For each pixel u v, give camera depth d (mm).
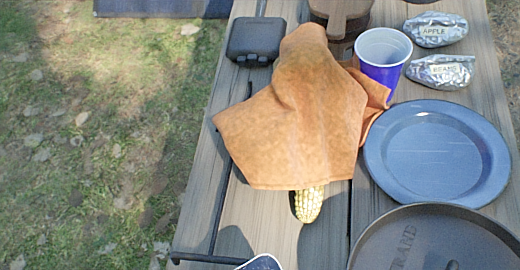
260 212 802
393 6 1077
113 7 2404
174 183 1794
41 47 2332
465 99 902
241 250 765
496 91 906
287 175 751
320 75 784
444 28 961
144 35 2312
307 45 800
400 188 782
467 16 1035
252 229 785
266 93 814
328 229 772
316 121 787
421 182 803
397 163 830
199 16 2340
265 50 984
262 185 753
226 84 983
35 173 1883
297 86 796
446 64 902
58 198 1805
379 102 855
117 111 2039
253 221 793
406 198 769
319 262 741
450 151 834
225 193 793
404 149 845
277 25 1023
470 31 1008
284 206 804
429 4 1070
